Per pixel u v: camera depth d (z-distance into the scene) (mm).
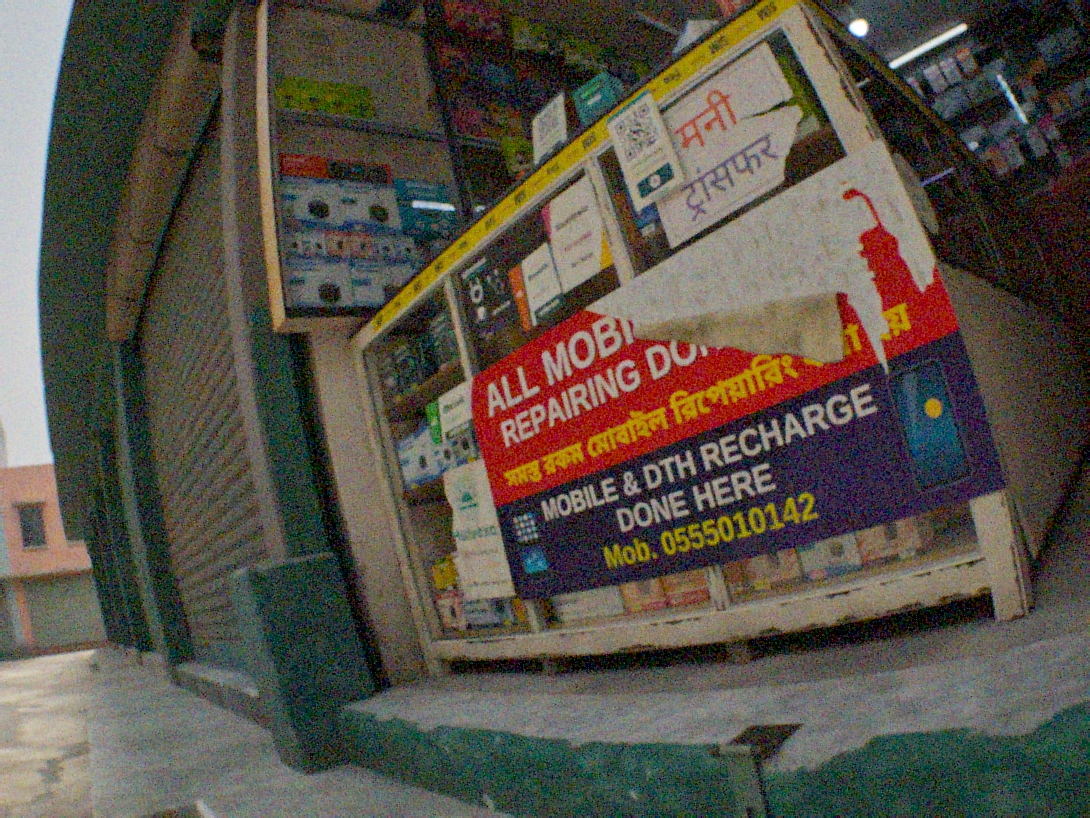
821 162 975
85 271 3992
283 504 1584
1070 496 1253
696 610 1070
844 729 602
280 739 1419
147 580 3728
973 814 448
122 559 5818
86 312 4529
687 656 1194
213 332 2413
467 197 2181
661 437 1087
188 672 3077
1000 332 977
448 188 2204
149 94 2748
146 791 1205
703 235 1167
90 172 3069
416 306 1619
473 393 1430
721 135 981
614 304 1139
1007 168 3334
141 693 3298
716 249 989
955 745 475
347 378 1815
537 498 1307
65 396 5881
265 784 1265
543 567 1309
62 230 3422
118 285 3290
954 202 1112
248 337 1653
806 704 723
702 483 1035
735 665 1021
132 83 2609
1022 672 535
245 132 1797
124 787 1231
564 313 1390
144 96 2742
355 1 2115
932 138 1217
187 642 3626
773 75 905
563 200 1230
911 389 793
